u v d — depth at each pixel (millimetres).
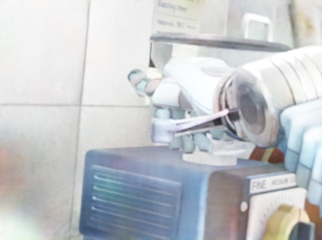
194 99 656
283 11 1666
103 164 973
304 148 502
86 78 1154
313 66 539
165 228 908
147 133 1303
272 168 949
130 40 1232
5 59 1015
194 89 659
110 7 1181
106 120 1206
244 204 859
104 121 1203
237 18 1506
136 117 1271
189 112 787
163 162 929
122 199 947
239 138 600
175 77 701
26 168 1073
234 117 592
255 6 1560
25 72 1048
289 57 546
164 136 559
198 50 1402
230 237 858
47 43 1077
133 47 1241
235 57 1518
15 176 1057
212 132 747
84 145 1170
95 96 1177
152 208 917
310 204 1413
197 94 653
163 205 909
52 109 1102
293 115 514
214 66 702
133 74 770
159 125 558
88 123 1171
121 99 1232
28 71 1053
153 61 1016
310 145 497
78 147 1159
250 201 874
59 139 1122
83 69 1151
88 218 981
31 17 1045
